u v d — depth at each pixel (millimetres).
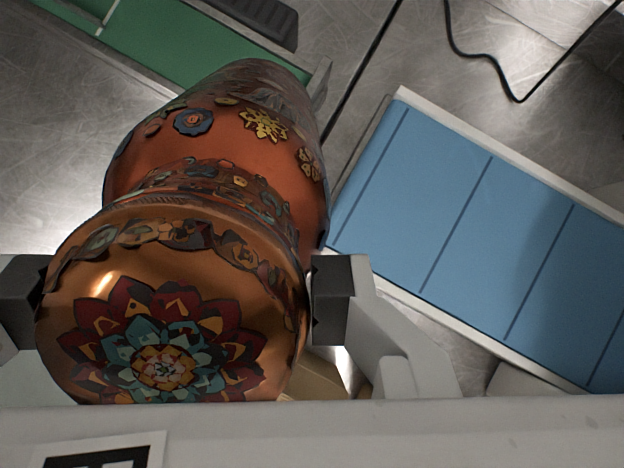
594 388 513
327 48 593
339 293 94
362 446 57
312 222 136
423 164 506
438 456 57
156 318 80
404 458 56
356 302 91
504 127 608
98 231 84
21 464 54
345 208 498
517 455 57
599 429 61
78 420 59
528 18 600
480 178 510
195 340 83
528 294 510
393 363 77
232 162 120
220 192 96
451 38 601
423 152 506
